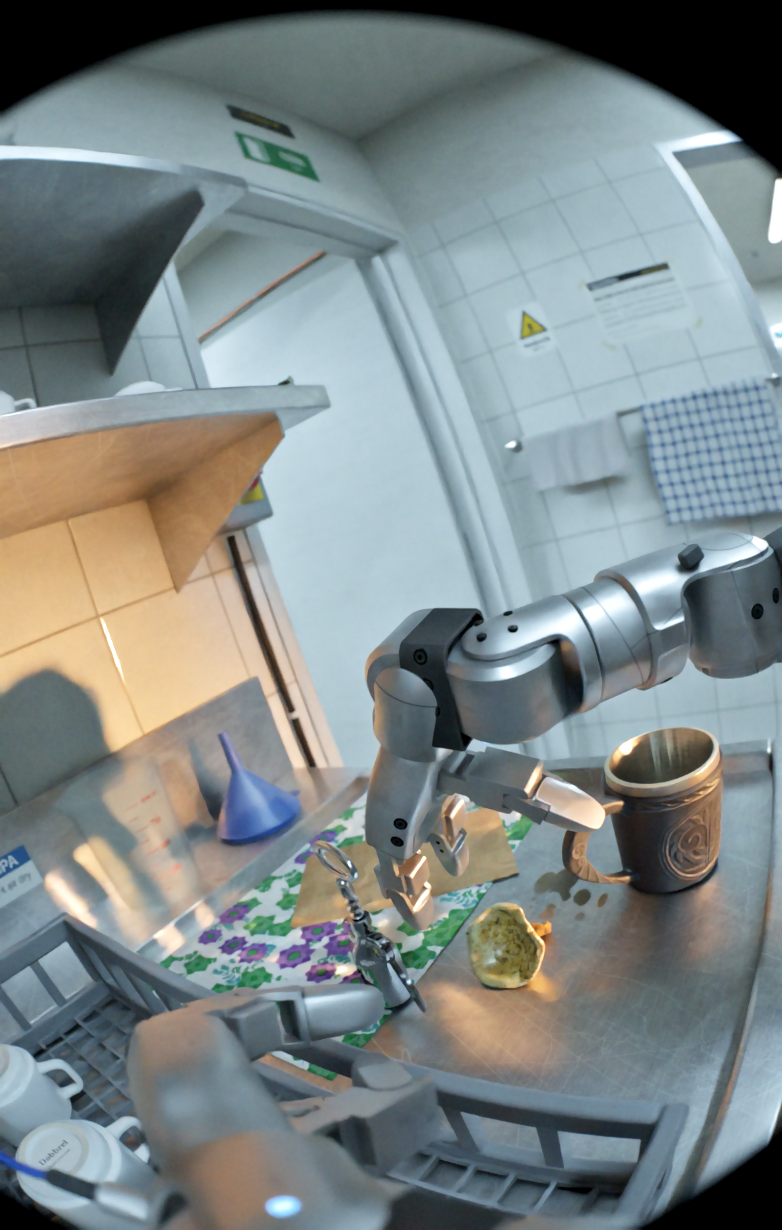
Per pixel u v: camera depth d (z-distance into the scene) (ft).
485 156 4.177
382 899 1.693
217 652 2.763
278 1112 0.376
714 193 6.328
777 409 3.729
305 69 3.199
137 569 2.481
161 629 2.543
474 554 5.808
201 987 1.013
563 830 1.723
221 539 2.864
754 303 3.426
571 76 3.117
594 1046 0.887
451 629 0.946
